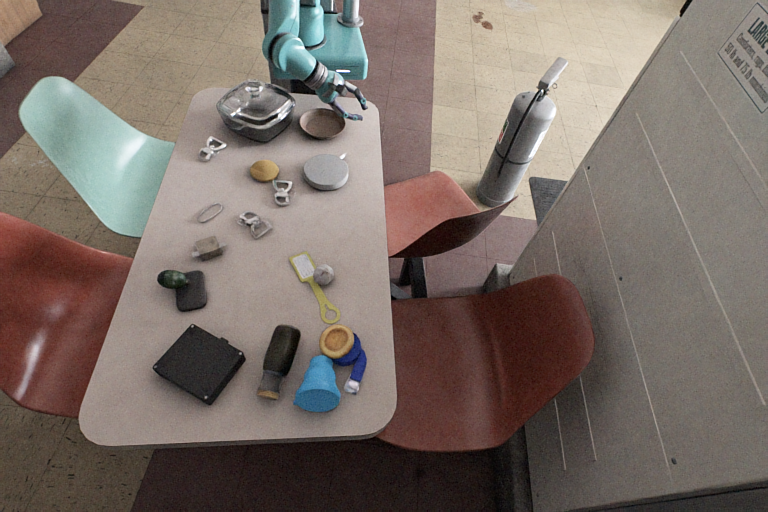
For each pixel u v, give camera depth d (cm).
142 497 133.1
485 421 116.5
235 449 144.5
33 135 113.6
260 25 305.9
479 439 113.1
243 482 139.2
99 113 138.4
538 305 112.9
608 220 109.0
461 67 310.3
